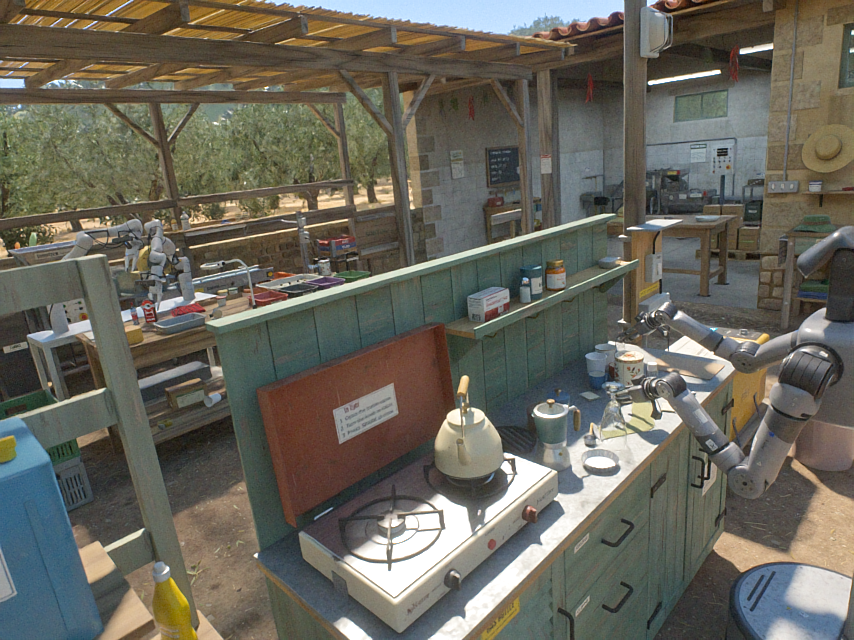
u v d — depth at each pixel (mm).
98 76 5164
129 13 2855
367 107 3878
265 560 1295
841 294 1439
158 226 3837
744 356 1889
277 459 1224
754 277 6677
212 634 1172
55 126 12401
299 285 4217
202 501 3104
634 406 1866
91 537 2871
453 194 8850
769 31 9439
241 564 2566
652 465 1650
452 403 1608
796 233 4647
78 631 814
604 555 1484
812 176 4893
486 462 1320
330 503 1467
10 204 16208
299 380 1282
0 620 741
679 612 2077
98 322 988
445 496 1327
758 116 9875
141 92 5351
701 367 2124
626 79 2282
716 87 10221
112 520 3004
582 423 1794
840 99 4615
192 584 2466
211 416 3628
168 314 3856
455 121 8674
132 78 4813
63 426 989
